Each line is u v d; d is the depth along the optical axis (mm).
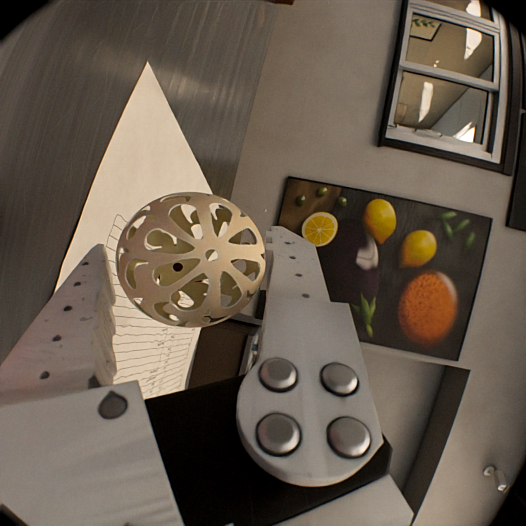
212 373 1688
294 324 59
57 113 125
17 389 51
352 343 57
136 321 252
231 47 306
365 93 1793
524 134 1679
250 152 1864
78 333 64
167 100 215
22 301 133
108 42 140
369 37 1779
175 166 256
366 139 1801
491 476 1773
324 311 63
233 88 349
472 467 1785
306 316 61
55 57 113
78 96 134
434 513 1812
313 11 1805
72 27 115
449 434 1796
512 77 1683
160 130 217
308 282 86
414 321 1781
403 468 2119
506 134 1720
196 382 1697
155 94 197
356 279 1805
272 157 1853
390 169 1793
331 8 1794
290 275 88
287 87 1834
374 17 1771
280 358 52
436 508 1810
